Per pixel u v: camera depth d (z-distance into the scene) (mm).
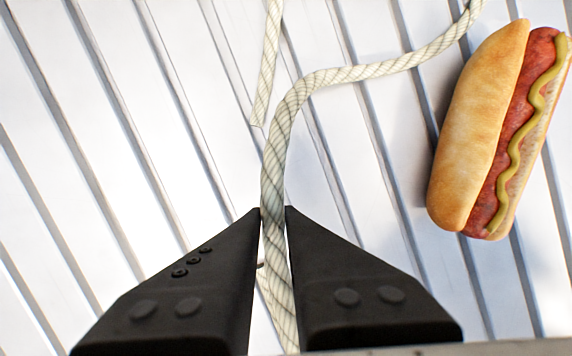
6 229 198
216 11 187
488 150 165
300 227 85
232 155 201
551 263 230
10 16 188
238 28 189
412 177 212
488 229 170
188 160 200
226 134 199
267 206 109
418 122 206
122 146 195
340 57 196
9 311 207
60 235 210
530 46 162
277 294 106
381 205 214
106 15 183
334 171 212
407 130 207
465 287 229
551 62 158
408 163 210
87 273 207
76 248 204
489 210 171
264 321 222
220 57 192
